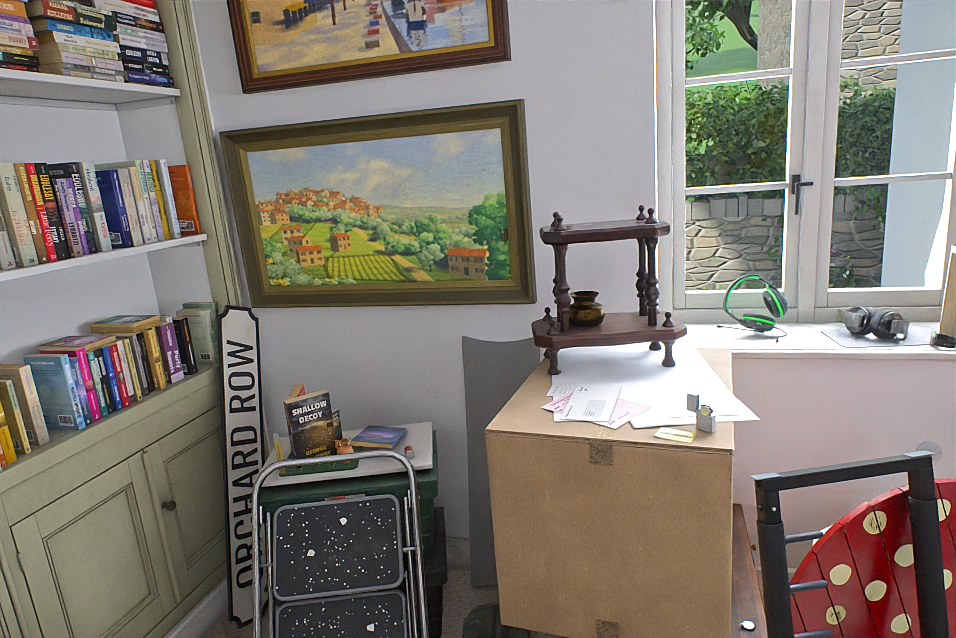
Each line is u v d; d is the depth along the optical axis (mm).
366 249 2190
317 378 2404
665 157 2149
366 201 2140
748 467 2044
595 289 2028
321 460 1869
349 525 1833
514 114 1911
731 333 2117
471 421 2184
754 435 2012
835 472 1324
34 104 1899
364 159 2100
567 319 1695
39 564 1615
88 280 2090
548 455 1364
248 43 2106
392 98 2045
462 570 2409
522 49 1900
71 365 1732
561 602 1450
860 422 1915
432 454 2076
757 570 2112
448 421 2299
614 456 1310
